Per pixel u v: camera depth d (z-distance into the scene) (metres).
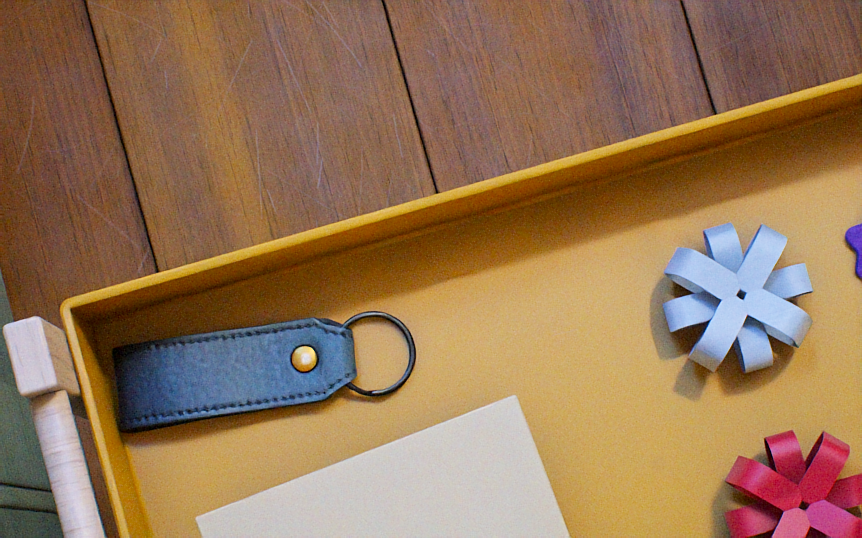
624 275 1.090
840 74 1.815
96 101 1.816
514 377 1.085
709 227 1.092
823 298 1.088
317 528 1.006
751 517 1.054
